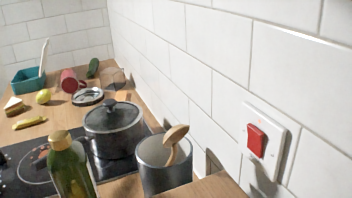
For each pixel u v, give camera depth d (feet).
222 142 1.520
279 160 1.025
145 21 2.391
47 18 3.995
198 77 1.617
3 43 3.845
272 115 1.040
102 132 2.053
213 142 1.637
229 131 1.411
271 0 0.881
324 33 0.713
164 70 2.208
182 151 1.777
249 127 1.105
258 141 1.080
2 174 2.044
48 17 3.995
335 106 0.738
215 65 1.383
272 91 1.006
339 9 0.643
